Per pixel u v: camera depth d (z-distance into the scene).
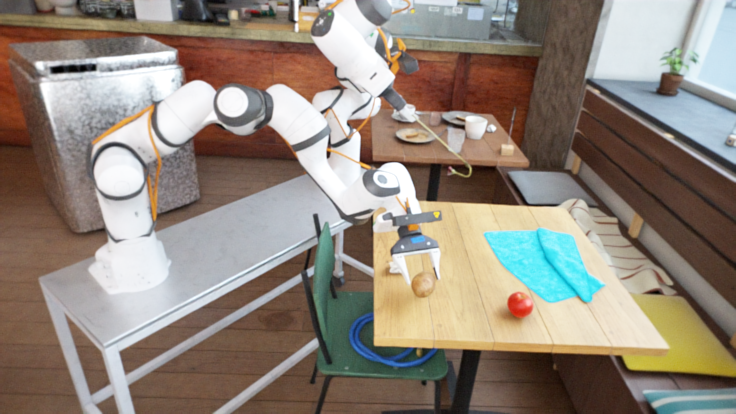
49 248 2.613
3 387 1.808
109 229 1.213
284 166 3.773
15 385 1.819
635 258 2.060
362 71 1.053
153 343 2.049
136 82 2.564
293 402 1.828
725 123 2.135
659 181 2.016
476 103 3.720
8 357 1.935
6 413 1.712
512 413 1.845
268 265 1.463
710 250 1.710
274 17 3.980
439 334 1.125
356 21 1.059
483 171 3.930
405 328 1.136
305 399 1.843
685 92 2.640
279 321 2.217
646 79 2.837
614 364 1.517
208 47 3.487
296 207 1.749
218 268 1.395
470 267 1.377
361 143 3.858
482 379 1.985
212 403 1.802
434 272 1.222
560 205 2.397
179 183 2.971
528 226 1.611
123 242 1.224
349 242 2.852
